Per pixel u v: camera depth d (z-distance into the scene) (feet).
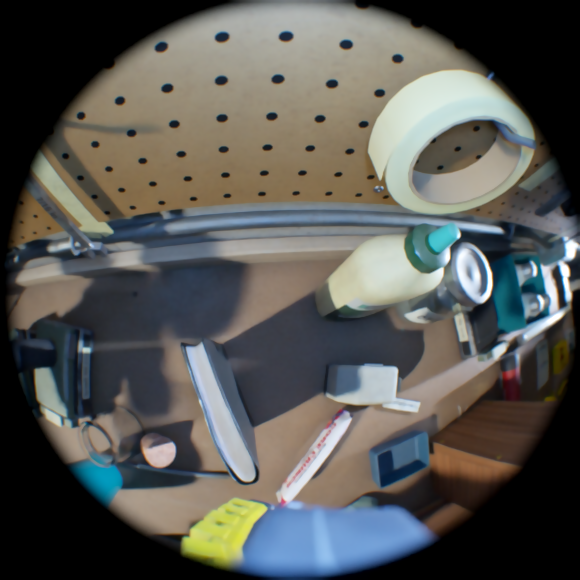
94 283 0.977
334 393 0.911
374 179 0.594
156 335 0.984
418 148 0.324
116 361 0.918
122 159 0.386
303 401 1.018
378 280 0.637
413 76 0.282
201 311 1.043
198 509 0.796
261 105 0.350
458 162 0.506
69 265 0.853
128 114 0.288
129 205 0.542
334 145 0.469
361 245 0.684
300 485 0.790
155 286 1.032
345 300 0.807
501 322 1.200
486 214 0.788
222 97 0.318
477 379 1.172
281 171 0.540
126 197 0.508
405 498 0.943
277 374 1.031
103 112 0.258
